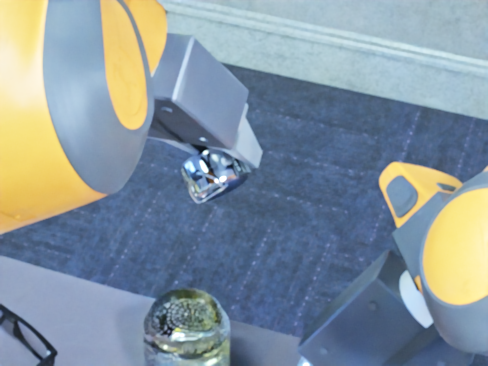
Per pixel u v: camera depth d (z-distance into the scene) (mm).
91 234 2566
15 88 545
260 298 2426
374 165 2736
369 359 832
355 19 2851
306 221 2598
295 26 2907
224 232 2572
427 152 2770
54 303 1219
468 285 625
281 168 2729
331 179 2701
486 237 626
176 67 721
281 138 2809
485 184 647
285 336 1187
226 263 2502
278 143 2796
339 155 2763
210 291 2441
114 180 572
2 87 546
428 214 785
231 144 784
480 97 2831
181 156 2761
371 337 826
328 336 837
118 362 1161
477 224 633
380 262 828
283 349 1174
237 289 2446
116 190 582
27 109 543
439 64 2821
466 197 652
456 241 638
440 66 2821
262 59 2986
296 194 2663
